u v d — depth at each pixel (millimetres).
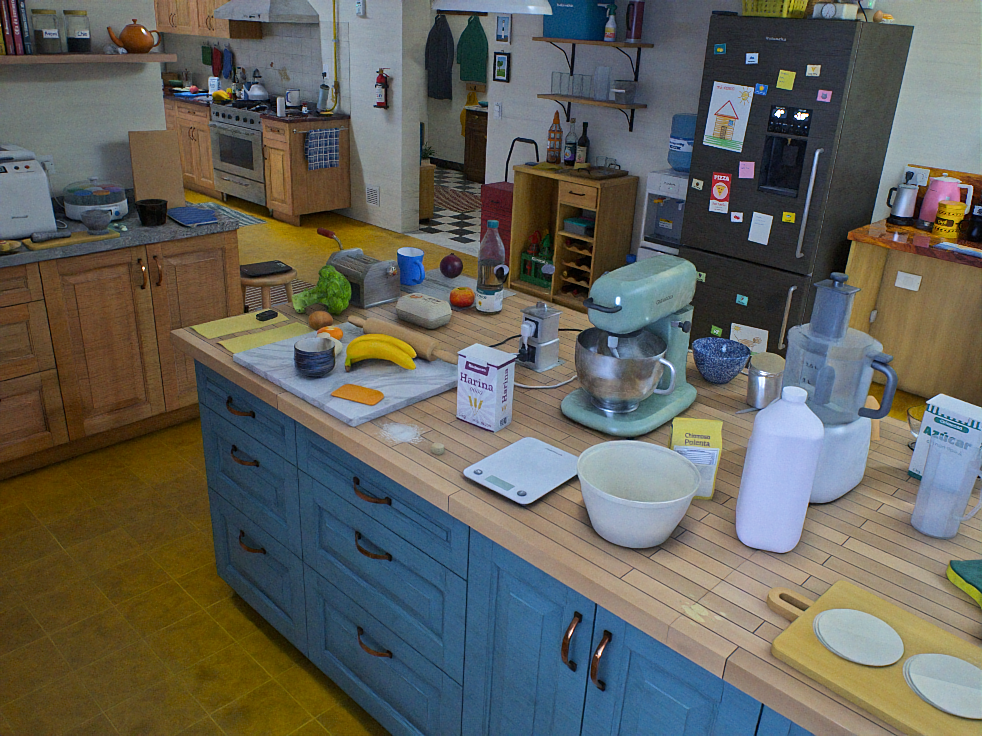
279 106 6768
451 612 1719
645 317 1778
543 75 5544
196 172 8003
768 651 1228
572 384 2095
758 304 4055
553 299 5483
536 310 2164
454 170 9920
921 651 1216
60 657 2359
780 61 3673
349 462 1850
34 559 2765
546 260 5532
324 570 2068
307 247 6488
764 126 3802
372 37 6643
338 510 1940
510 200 5588
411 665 1889
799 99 3657
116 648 2404
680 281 1863
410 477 1661
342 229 7059
